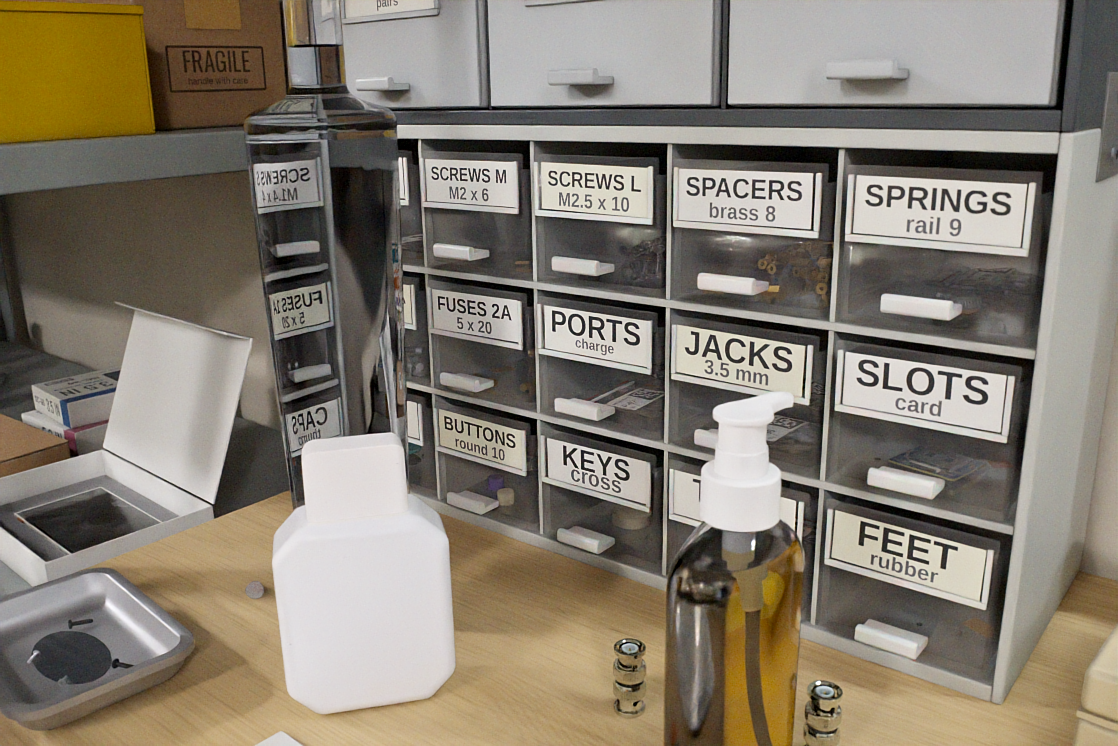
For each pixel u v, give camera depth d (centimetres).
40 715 39.3
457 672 45.6
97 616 49.3
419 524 40.9
